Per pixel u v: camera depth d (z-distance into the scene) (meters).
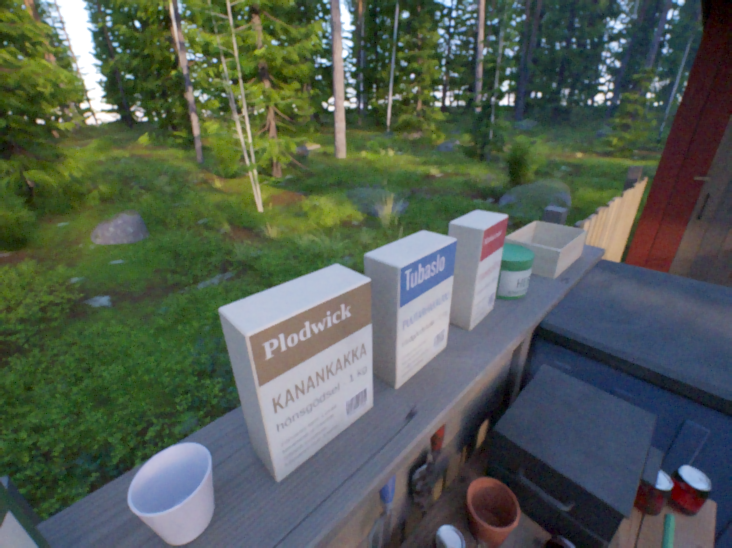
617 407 0.792
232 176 8.571
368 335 0.317
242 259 3.863
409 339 0.372
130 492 0.230
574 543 0.684
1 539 0.164
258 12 7.055
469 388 0.388
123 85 26.000
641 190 2.555
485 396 0.921
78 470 1.552
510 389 1.033
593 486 0.625
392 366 0.375
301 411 0.282
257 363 0.234
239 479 0.292
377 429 0.336
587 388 0.849
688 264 2.638
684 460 0.882
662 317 1.062
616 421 0.756
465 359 0.431
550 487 0.684
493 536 0.672
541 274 0.648
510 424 0.754
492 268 0.485
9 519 0.171
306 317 0.254
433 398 0.372
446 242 0.377
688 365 0.859
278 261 3.601
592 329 1.009
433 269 0.367
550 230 0.768
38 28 5.410
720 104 2.266
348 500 0.274
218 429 0.339
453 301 0.488
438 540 0.639
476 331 0.486
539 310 0.535
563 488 0.662
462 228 0.439
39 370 2.151
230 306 0.255
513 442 0.715
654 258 2.782
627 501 0.600
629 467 0.658
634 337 0.970
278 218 5.085
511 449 0.729
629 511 0.585
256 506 0.271
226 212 5.191
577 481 0.634
